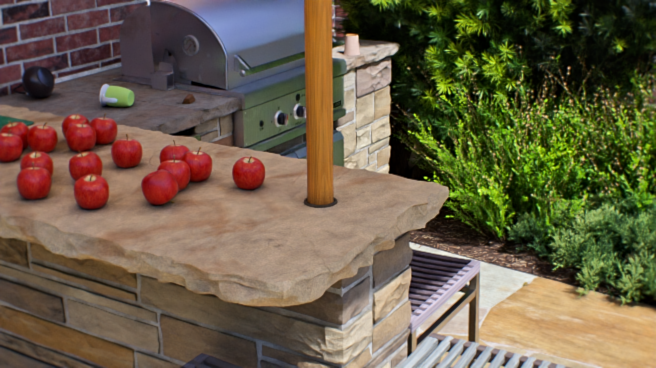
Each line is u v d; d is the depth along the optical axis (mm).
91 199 2057
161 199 2074
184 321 2290
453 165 4991
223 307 2198
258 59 3861
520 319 3971
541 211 4473
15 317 2647
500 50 4580
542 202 4640
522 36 4534
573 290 4231
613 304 4094
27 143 2513
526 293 4207
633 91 4357
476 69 4630
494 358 2224
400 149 5291
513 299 4152
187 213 2057
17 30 3769
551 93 4596
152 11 3821
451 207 4779
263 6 4012
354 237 1918
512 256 4595
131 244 1893
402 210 2068
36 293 2558
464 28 4604
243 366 2226
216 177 2288
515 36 4591
